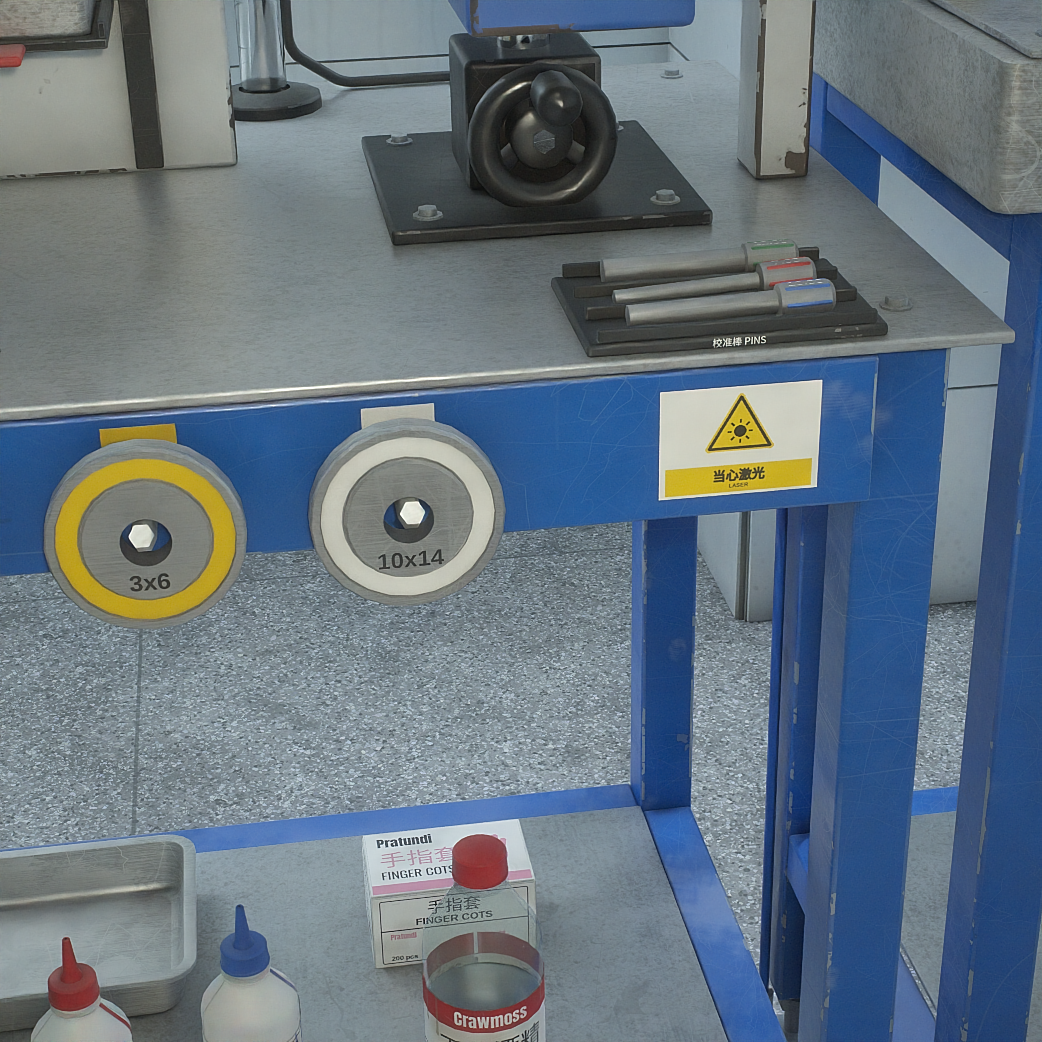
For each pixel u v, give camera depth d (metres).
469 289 0.882
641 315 0.810
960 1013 1.087
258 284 0.894
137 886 1.372
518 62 0.966
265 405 0.783
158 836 1.371
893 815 0.949
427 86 1.229
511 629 2.163
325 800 1.869
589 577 2.271
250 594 2.249
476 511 0.789
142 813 1.855
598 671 2.077
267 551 0.812
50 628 2.185
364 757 1.936
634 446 0.817
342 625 2.178
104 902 1.364
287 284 0.893
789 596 1.370
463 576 0.799
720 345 0.808
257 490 0.799
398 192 0.994
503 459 0.810
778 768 1.442
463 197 0.984
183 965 1.243
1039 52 0.832
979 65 0.864
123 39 1.021
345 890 1.376
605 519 0.830
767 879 1.471
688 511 0.834
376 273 0.905
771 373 0.812
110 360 0.811
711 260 0.864
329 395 0.786
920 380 0.847
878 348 0.815
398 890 1.277
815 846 0.984
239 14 1.156
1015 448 0.938
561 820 1.447
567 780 1.892
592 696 2.032
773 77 1.004
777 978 1.500
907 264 0.902
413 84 1.235
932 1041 1.231
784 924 1.472
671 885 1.382
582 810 1.466
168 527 0.768
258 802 1.868
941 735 1.952
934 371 0.846
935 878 1.375
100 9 0.941
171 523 0.767
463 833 1.333
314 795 1.877
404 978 1.289
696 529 1.367
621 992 1.272
